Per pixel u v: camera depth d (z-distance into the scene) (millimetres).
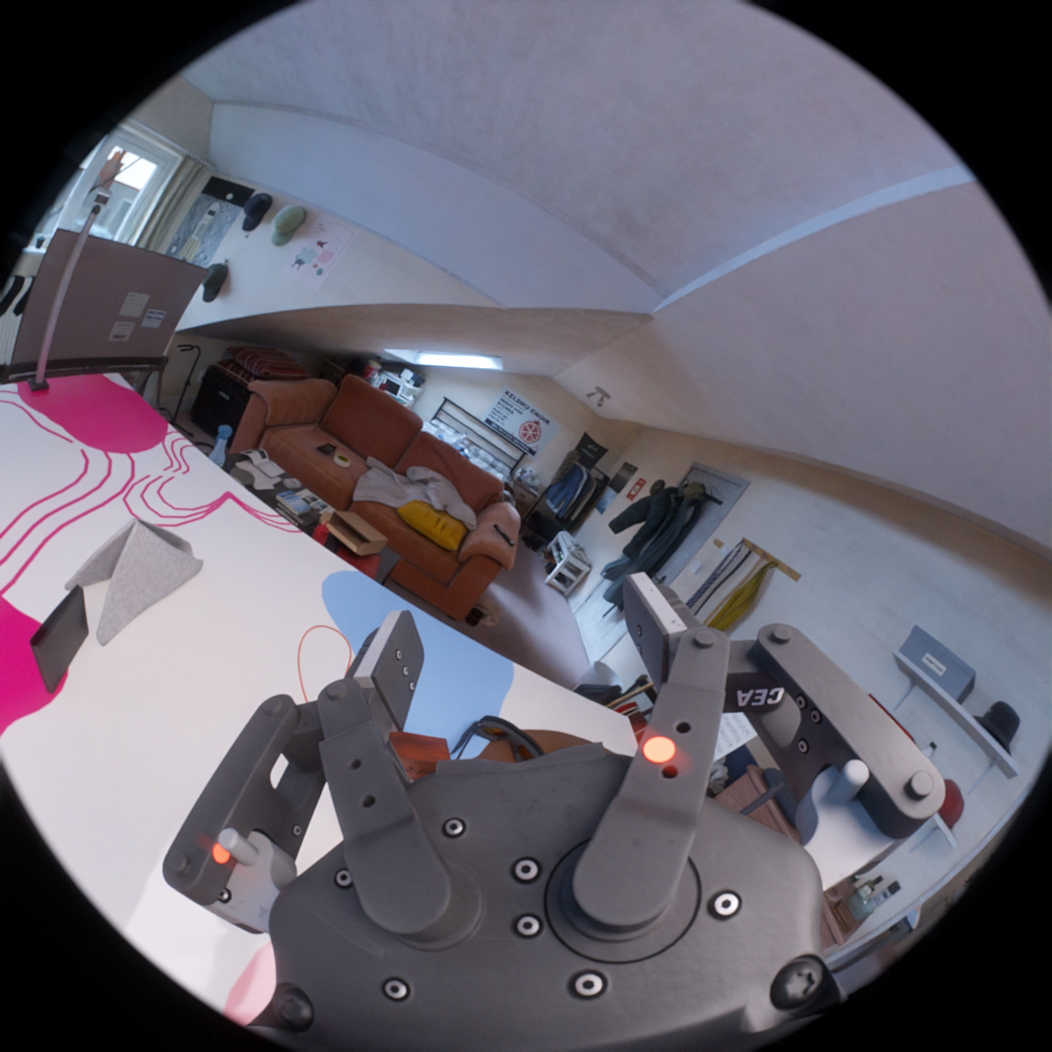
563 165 803
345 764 50
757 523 2216
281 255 1369
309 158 1025
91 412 416
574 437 5192
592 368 2896
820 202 385
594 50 297
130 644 274
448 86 551
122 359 979
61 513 262
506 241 1292
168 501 493
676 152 523
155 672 282
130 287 751
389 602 768
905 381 528
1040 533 258
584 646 3302
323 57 382
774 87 194
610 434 5199
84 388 421
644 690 1885
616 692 1743
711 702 53
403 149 981
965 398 366
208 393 1893
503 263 1389
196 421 1946
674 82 310
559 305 1481
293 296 1467
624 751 805
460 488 2645
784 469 2203
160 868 116
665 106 392
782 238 543
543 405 5020
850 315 538
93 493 342
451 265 1470
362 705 72
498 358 4444
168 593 371
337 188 1186
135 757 187
